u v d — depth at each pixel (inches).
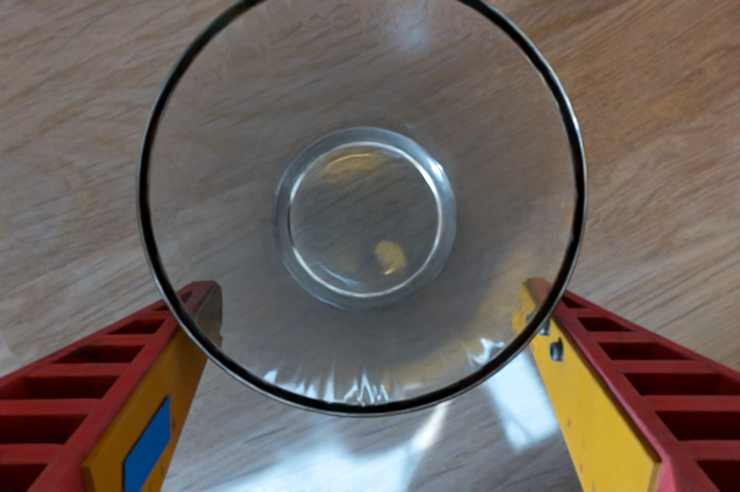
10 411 3.04
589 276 8.66
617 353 3.77
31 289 8.61
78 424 3.04
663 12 8.58
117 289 8.62
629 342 3.74
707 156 8.63
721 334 8.69
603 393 3.23
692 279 8.67
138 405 3.22
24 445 2.76
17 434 3.06
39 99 8.55
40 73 8.54
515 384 8.69
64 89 8.55
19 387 3.36
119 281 8.62
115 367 3.45
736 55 8.60
